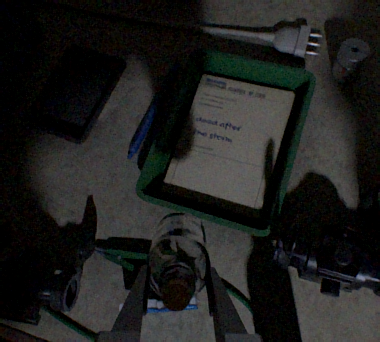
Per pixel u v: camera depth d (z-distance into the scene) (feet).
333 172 1.305
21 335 1.230
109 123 1.479
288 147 1.317
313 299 1.168
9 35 1.476
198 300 1.155
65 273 1.154
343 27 1.513
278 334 1.145
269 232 1.159
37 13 1.733
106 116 1.492
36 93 1.572
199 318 1.186
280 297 1.181
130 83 1.535
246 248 1.247
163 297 0.641
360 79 1.421
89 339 1.202
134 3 1.687
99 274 1.272
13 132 1.516
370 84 1.409
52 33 1.679
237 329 0.563
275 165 1.331
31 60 1.638
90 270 1.281
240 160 1.322
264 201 1.269
